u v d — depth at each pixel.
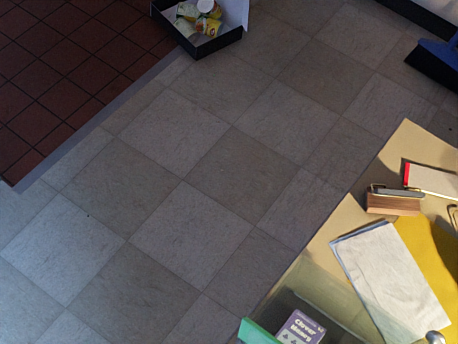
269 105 2.530
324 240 1.154
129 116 2.446
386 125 2.522
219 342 1.972
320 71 2.658
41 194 2.221
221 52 2.674
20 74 2.526
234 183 2.311
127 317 1.994
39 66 2.557
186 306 2.032
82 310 1.993
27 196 2.211
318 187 2.330
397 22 2.879
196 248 2.153
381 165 1.259
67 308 1.992
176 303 2.035
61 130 2.384
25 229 2.137
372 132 2.496
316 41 2.758
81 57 2.600
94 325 1.968
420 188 1.229
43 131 2.375
